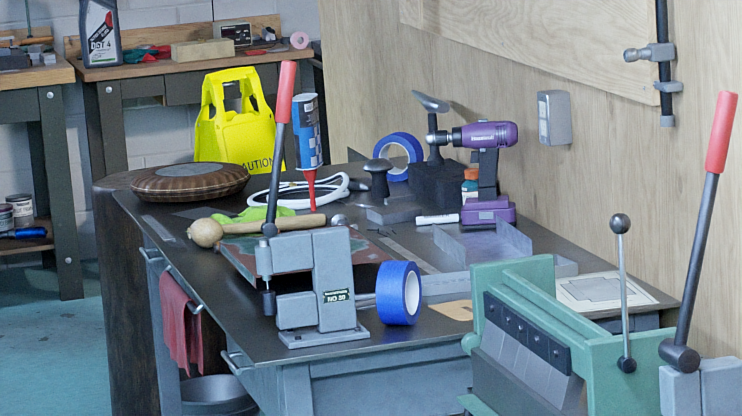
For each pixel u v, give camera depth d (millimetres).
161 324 5341
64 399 6678
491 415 3446
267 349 3733
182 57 8089
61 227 7946
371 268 4291
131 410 5960
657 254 3928
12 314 7857
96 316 7725
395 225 4686
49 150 7883
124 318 5906
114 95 8061
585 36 4098
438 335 3737
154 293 5323
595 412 3039
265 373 3894
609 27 3965
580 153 4271
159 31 8596
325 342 3734
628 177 4024
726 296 3637
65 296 7997
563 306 3257
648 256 3975
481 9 4731
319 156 4896
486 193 4573
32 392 6787
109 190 5845
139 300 5860
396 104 5644
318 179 5306
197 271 4388
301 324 3747
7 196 8362
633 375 3044
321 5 6358
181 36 8623
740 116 3485
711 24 3552
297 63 8225
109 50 8109
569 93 4290
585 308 3841
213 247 4559
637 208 3999
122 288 5886
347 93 6176
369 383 3828
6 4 8439
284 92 3668
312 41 8724
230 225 4655
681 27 3679
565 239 4415
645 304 3836
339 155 6379
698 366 2797
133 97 8082
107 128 8077
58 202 7927
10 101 7814
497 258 4287
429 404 3865
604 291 3953
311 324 3752
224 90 8169
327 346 3722
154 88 8096
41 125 7867
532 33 4407
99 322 7632
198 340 4457
